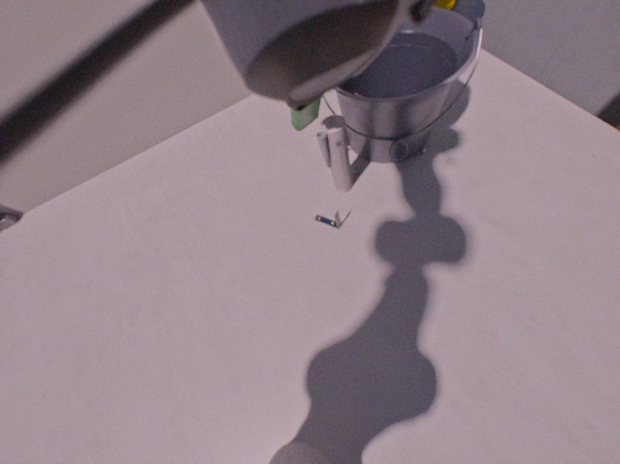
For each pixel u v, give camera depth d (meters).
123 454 0.492
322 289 0.539
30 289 0.751
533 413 0.379
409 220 0.559
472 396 0.405
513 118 0.608
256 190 0.706
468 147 0.603
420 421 0.407
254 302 0.563
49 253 0.800
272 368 0.495
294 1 0.114
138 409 0.522
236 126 0.852
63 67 0.050
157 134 0.889
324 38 0.127
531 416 0.379
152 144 0.912
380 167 0.639
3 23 0.548
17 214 0.923
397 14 0.161
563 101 0.596
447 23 0.496
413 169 0.614
